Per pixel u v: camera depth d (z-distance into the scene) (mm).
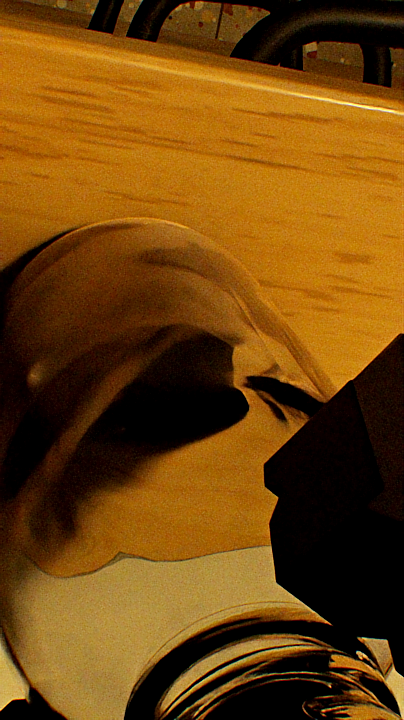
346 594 66
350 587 66
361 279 156
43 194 143
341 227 152
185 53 154
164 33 750
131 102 140
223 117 143
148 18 415
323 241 153
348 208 151
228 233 150
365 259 155
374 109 147
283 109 144
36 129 139
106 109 140
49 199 143
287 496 72
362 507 63
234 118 143
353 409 72
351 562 65
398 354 71
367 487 64
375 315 159
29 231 144
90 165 142
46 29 144
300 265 153
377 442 66
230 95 142
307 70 674
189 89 141
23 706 91
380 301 158
